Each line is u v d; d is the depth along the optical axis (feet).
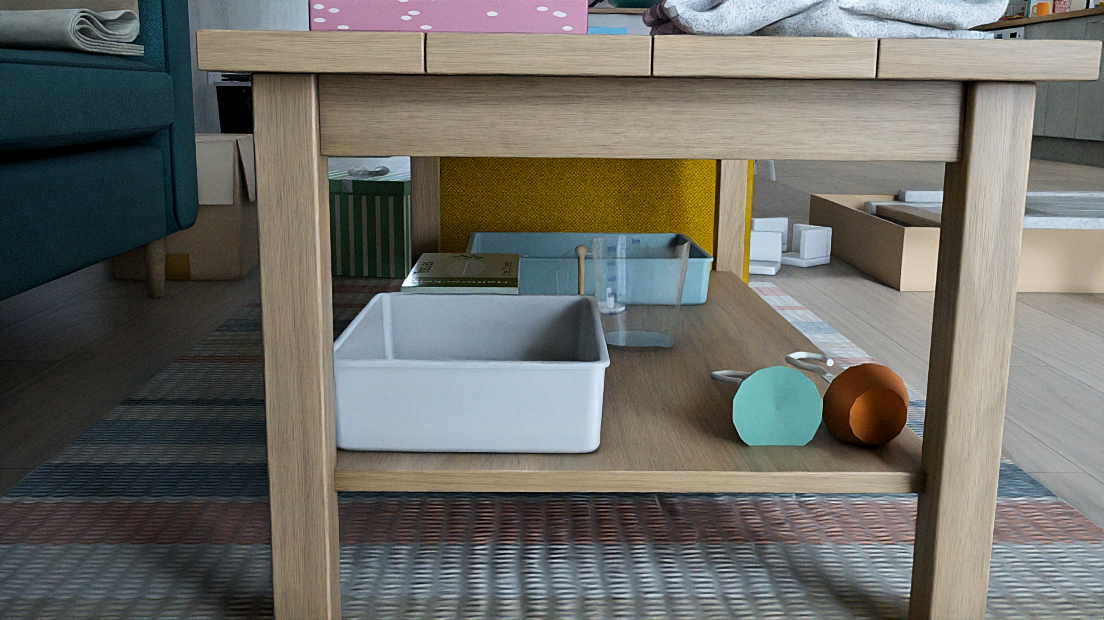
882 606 2.685
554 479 2.441
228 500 3.331
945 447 2.358
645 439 2.668
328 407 2.356
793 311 6.355
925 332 5.902
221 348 5.289
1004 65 2.117
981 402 2.338
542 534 3.100
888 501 3.383
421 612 2.628
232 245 7.251
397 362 2.476
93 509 3.248
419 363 2.475
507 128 2.237
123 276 7.232
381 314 3.274
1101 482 3.619
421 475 2.434
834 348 5.432
